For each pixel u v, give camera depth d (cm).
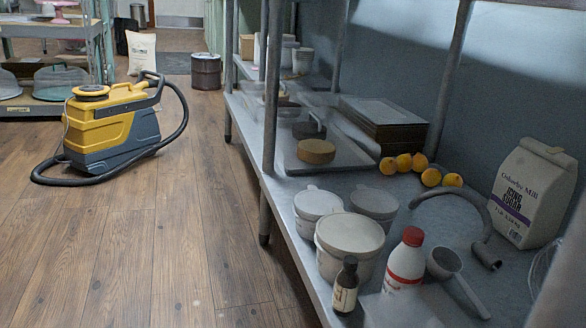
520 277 90.8
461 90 152.7
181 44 537.4
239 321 110.2
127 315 108.8
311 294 84.2
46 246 132.5
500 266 92.0
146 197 166.8
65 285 117.0
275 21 110.3
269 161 128.1
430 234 104.5
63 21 225.4
